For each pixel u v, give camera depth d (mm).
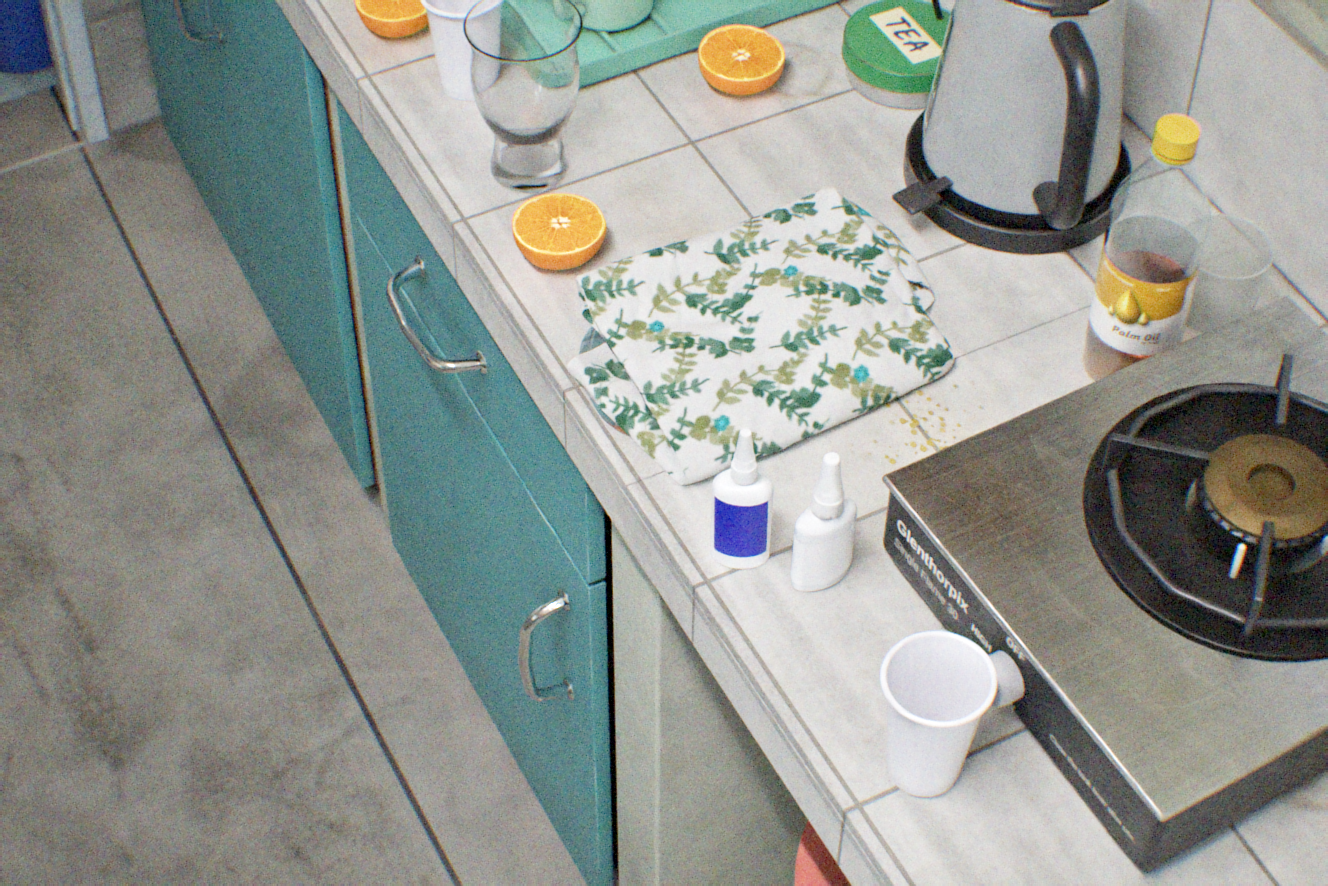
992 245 1719
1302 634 1365
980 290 1694
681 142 1804
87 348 2749
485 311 1736
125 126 3024
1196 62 1716
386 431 2289
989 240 1716
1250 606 1341
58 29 2900
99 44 2909
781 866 2102
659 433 1579
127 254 2863
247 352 2747
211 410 2681
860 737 1421
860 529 1536
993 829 1375
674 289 1661
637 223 1738
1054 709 1359
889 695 1322
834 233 1696
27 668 2419
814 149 1800
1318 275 1668
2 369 2723
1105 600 1386
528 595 1980
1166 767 1302
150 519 2566
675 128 1815
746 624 1480
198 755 2349
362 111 1874
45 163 2983
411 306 2004
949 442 1590
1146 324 1562
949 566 1418
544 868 2265
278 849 2273
